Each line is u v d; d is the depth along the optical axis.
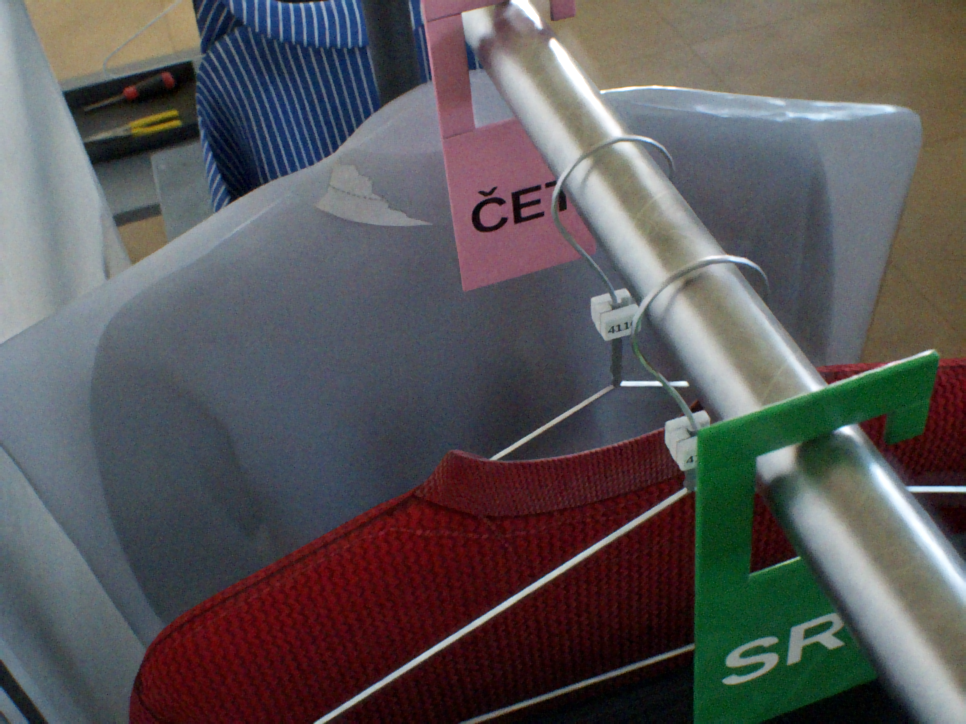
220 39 0.903
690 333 0.333
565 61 0.436
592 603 0.539
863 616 0.267
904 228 2.246
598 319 0.444
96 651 0.968
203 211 1.673
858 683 0.398
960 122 2.470
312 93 0.954
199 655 0.488
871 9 2.836
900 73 2.625
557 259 0.573
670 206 0.367
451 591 0.499
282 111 0.950
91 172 1.845
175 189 1.720
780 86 2.639
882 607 0.263
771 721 0.574
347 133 0.987
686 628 0.580
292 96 0.950
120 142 2.141
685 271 0.340
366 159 0.630
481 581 0.501
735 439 0.283
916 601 0.258
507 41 0.455
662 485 0.499
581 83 0.424
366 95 0.962
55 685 0.821
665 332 0.345
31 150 1.366
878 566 0.267
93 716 0.898
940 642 0.251
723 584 0.327
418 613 0.502
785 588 0.339
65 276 1.344
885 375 0.284
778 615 0.348
